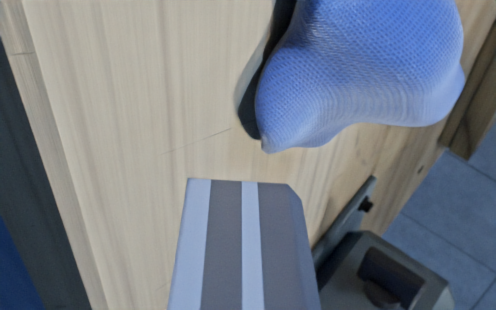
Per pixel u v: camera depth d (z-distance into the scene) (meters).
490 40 0.542
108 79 0.130
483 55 0.555
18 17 0.102
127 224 0.172
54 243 0.168
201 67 0.159
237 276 0.073
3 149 0.143
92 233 0.159
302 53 0.180
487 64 0.559
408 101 0.187
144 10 0.127
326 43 0.175
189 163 0.184
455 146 0.644
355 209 0.428
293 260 0.077
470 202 1.079
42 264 0.192
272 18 0.178
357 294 0.418
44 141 0.127
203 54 0.157
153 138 0.158
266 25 0.177
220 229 0.082
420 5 0.174
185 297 0.069
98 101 0.131
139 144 0.154
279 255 0.077
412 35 0.174
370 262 0.389
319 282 0.426
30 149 0.132
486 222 1.087
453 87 0.199
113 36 0.124
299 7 0.171
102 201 0.154
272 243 0.080
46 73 0.114
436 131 0.606
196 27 0.147
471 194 1.065
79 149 0.135
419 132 0.520
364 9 0.169
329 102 0.193
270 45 0.186
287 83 0.183
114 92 0.134
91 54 0.121
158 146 0.163
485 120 0.600
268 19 0.176
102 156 0.143
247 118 0.202
